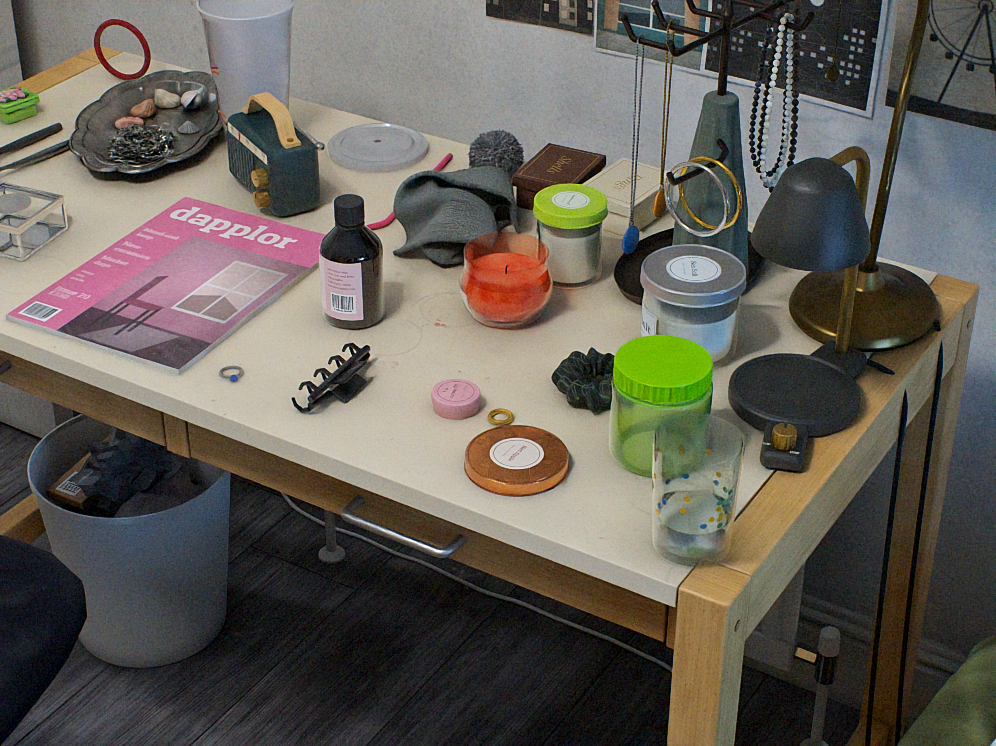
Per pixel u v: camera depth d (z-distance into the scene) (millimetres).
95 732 2360
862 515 2268
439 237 1850
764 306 1812
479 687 2435
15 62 2565
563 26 2160
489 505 1531
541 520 1513
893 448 2195
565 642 2513
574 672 2461
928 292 1802
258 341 1751
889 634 2073
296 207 1961
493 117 2283
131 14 2537
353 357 1683
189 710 2395
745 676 2456
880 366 1708
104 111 2164
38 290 1832
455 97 2300
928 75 1939
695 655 1465
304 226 1950
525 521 1512
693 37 2071
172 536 2333
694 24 2063
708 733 1500
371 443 1607
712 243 1795
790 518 1517
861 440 1627
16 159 2085
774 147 2086
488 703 2409
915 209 2027
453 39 2258
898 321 1750
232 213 1962
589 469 1575
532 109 2244
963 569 2224
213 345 1737
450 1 2233
